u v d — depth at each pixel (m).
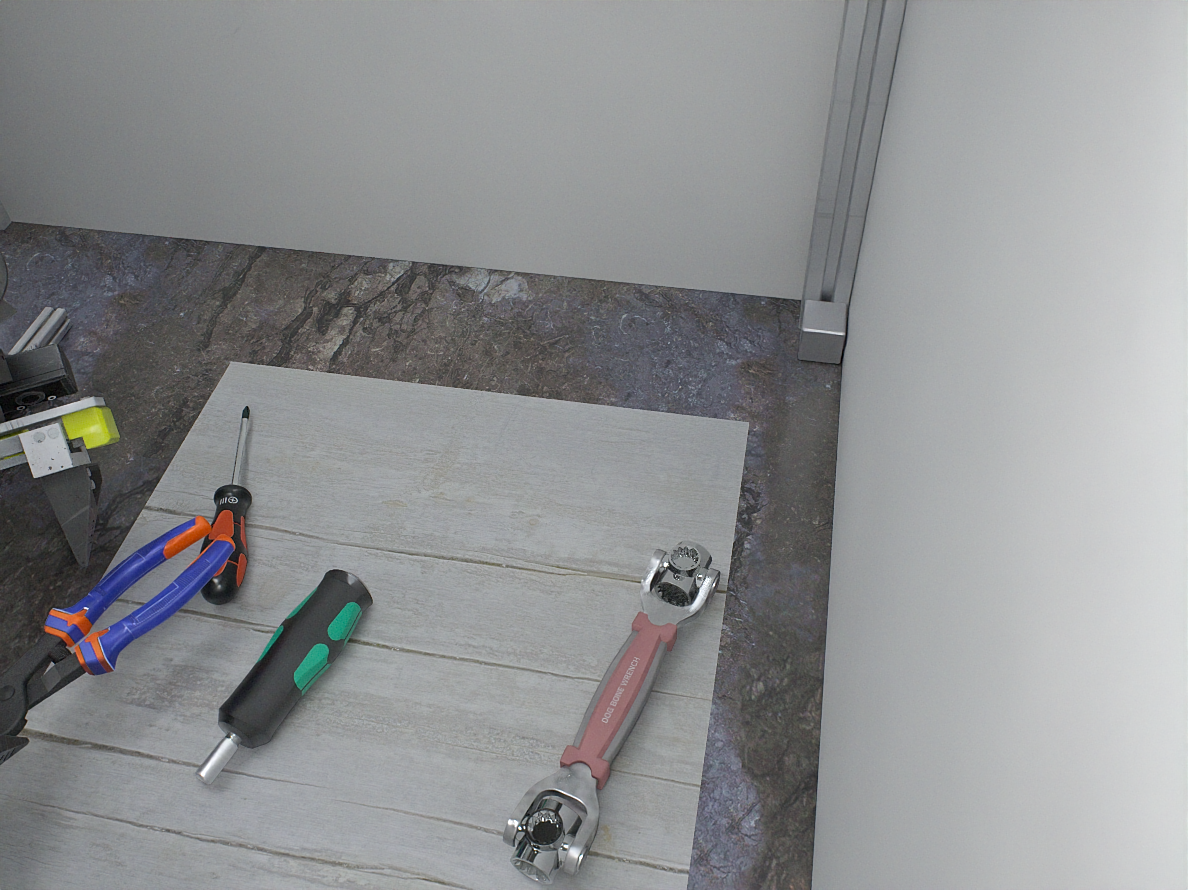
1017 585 0.247
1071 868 0.187
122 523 0.836
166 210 1.054
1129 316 0.192
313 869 0.649
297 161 0.979
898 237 0.598
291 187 1.003
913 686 0.370
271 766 0.695
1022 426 0.261
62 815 0.677
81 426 0.645
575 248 0.991
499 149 0.927
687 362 0.936
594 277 1.012
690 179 0.913
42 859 0.659
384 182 0.977
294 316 0.993
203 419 0.905
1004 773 0.238
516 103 0.891
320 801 0.678
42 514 0.845
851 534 0.657
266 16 0.876
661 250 0.974
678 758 0.689
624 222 0.959
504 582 0.784
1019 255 0.288
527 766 0.689
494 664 0.739
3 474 0.874
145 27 0.906
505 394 0.913
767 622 0.757
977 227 0.356
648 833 0.657
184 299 1.015
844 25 0.750
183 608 0.778
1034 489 0.243
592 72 0.857
